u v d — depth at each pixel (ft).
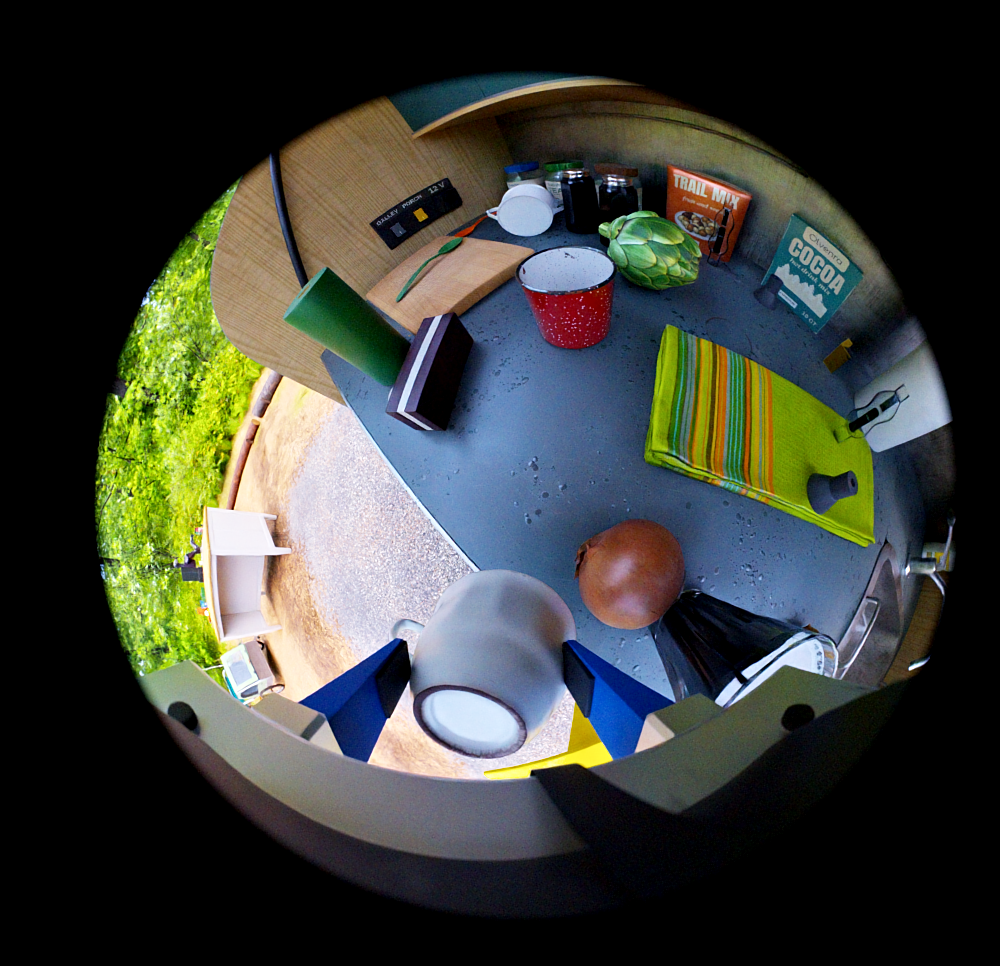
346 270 0.855
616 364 0.692
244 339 0.604
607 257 0.462
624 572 0.406
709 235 0.504
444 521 0.764
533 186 0.586
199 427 5.329
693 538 0.587
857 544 0.362
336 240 0.619
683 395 0.570
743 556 0.538
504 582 0.417
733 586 0.535
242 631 3.705
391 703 0.186
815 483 0.408
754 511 0.542
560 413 0.716
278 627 5.257
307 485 5.312
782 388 0.496
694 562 0.578
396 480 4.411
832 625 0.360
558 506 0.686
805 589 0.445
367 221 0.642
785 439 0.491
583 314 0.554
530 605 0.361
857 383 0.363
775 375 0.508
